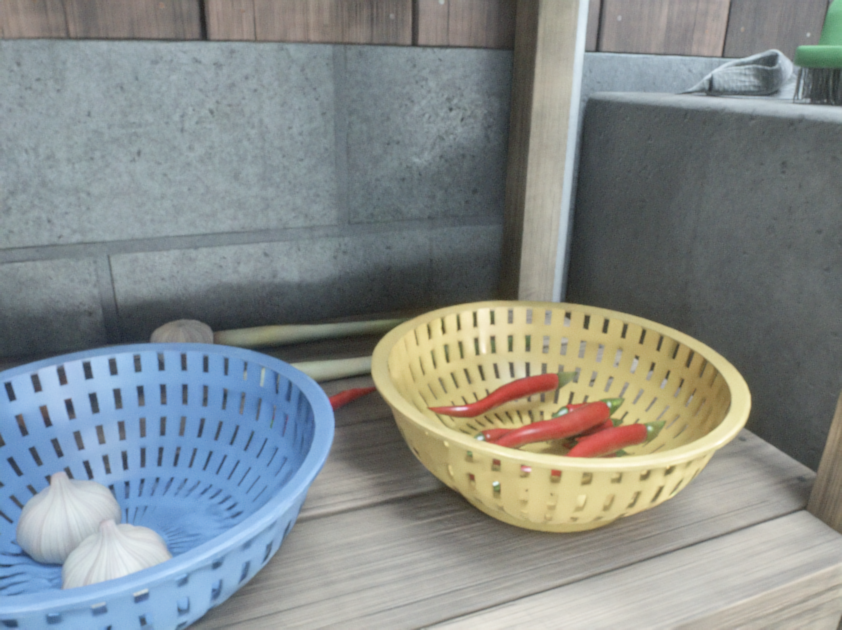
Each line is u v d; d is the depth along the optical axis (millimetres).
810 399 420
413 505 339
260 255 553
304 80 517
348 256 583
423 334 399
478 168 599
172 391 358
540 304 432
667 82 642
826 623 322
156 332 459
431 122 568
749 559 303
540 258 609
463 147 587
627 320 409
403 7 526
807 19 680
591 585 287
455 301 640
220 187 522
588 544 313
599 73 611
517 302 433
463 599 279
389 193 576
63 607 184
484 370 426
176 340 448
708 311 496
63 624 195
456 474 292
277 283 567
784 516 334
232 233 538
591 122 605
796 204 413
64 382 424
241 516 316
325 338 538
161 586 205
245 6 484
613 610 274
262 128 518
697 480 363
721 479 364
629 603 278
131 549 256
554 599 279
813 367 415
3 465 312
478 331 426
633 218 565
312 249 568
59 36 447
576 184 644
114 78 468
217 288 550
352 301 600
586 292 645
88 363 493
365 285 599
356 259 587
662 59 631
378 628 263
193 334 455
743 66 529
